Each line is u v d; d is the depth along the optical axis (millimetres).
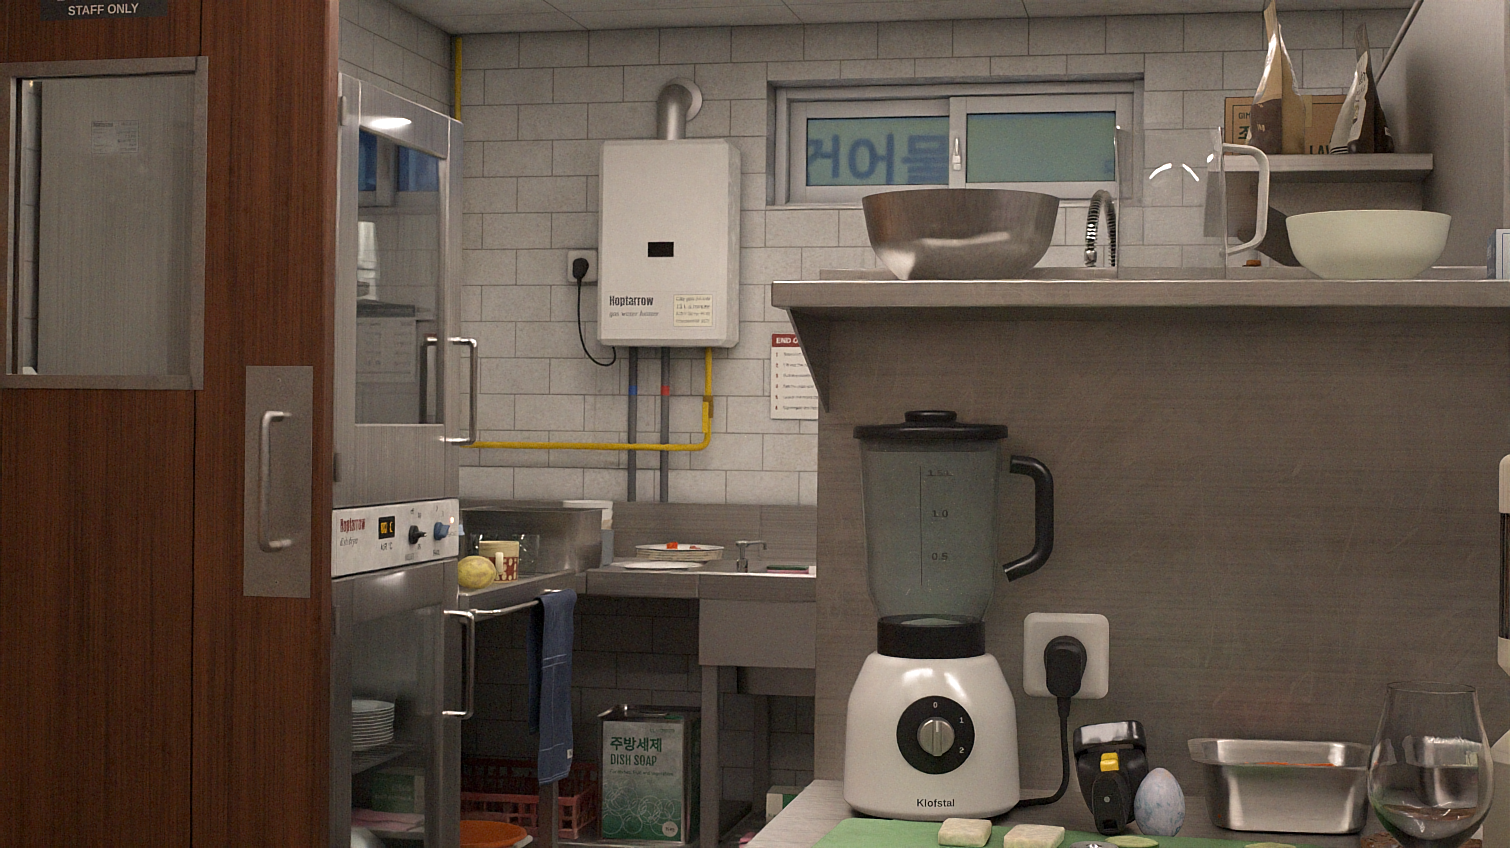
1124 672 2055
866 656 2109
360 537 3610
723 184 5333
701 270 5338
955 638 1903
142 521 2870
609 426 5579
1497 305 1747
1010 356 2081
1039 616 2035
